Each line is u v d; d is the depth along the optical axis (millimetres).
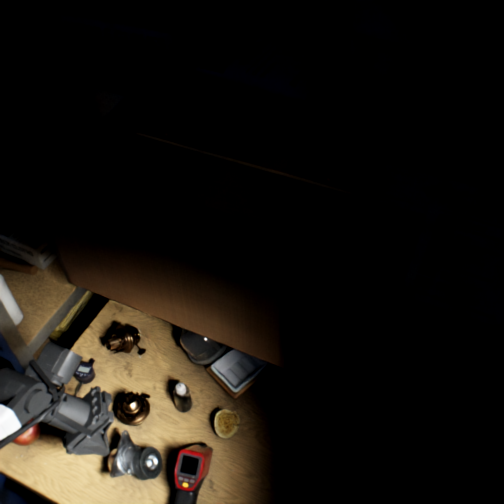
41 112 1201
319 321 1284
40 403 854
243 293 813
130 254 880
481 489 1062
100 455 1016
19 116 1193
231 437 1146
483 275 1011
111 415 955
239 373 1222
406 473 1086
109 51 807
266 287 782
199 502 1060
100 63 818
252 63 749
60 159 1135
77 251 950
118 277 949
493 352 1142
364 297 1204
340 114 711
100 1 803
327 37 833
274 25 858
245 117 720
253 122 720
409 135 676
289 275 765
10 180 1046
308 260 813
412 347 1248
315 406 1188
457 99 656
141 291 946
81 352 1297
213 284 832
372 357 1267
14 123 1117
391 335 1252
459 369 1183
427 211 971
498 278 1000
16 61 844
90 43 811
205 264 812
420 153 651
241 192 1149
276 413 1180
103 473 1103
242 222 818
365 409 1180
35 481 1095
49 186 898
